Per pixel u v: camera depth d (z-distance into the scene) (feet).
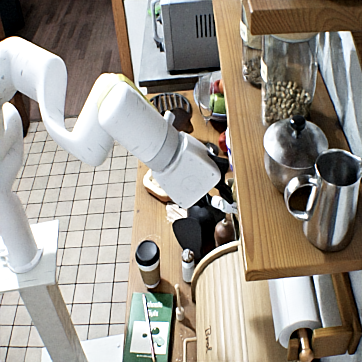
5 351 6.754
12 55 2.718
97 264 7.751
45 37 13.683
